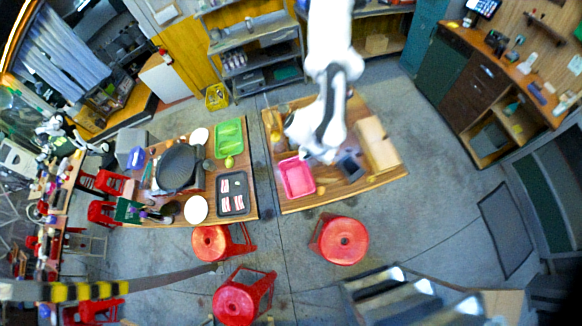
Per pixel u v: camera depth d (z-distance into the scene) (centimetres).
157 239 144.6
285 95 209.3
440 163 108.9
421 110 142.7
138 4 126.6
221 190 81.4
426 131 129.4
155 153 112.7
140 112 252.8
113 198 194.4
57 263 73.4
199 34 177.3
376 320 34.3
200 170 85.8
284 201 71.6
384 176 63.7
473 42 67.7
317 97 92.1
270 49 188.8
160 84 243.5
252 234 129.4
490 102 65.8
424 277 42.8
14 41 77.5
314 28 34.5
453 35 81.6
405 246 87.5
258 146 178.4
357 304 47.5
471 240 63.9
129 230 157.9
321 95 79.0
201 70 220.3
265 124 99.0
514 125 50.0
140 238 148.9
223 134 103.0
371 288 66.7
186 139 110.9
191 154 85.7
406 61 163.8
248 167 86.3
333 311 77.6
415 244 85.1
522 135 44.4
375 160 63.5
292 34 150.4
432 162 112.7
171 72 226.9
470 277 48.5
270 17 169.2
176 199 86.4
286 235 122.2
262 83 203.4
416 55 143.5
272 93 217.7
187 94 268.9
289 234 122.0
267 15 166.8
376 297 46.9
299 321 79.0
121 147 119.5
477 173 87.3
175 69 204.0
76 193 232.0
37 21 87.9
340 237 76.5
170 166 81.9
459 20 85.6
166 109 272.6
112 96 280.3
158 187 83.5
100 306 78.3
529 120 43.6
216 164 92.7
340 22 31.2
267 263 112.4
